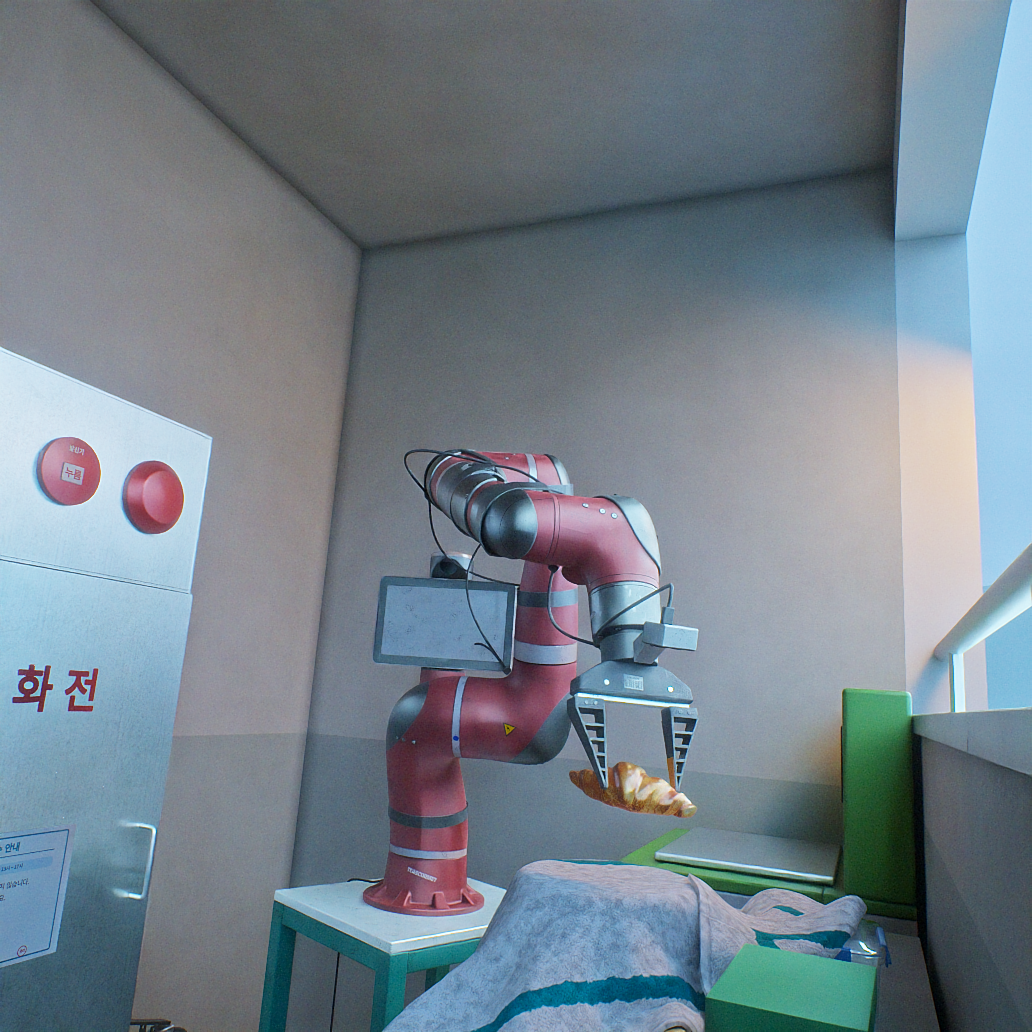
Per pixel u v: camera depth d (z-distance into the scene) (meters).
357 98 1.951
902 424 1.921
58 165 1.644
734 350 2.109
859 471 1.935
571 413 2.242
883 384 1.956
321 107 1.990
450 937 1.296
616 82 1.842
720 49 1.729
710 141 2.013
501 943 0.799
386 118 2.013
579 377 2.256
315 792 2.289
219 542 2.036
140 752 1.563
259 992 2.142
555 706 1.389
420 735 1.410
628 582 0.963
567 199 2.289
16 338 1.557
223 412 2.055
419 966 1.254
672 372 2.159
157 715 1.602
